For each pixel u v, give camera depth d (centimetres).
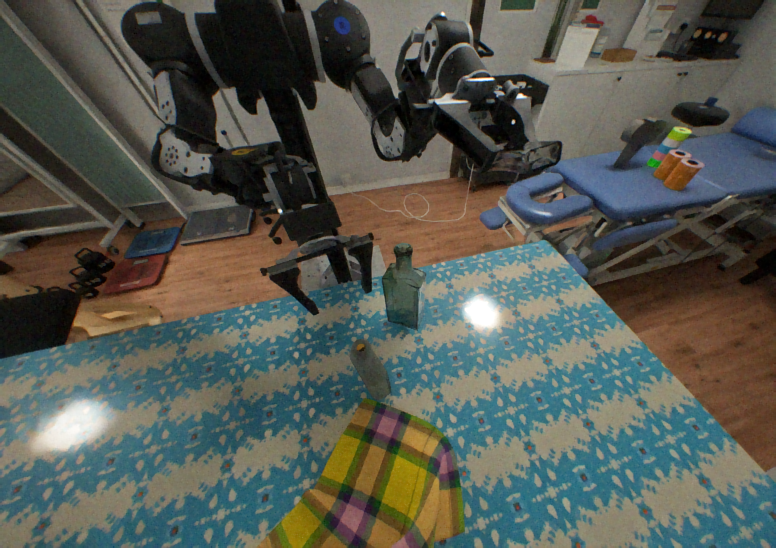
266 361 50.2
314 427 43.1
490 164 27.1
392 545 33.9
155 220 199.3
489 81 28.0
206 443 41.5
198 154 37.1
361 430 42.5
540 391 47.2
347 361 50.4
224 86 46.5
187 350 51.5
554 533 35.2
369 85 47.4
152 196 177.5
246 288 158.0
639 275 168.5
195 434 42.2
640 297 157.0
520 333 54.8
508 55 181.6
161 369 49.0
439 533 34.8
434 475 36.1
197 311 147.0
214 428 42.8
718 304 154.3
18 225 178.6
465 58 28.1
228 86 47.3
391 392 46.8
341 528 33.1
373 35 153.6
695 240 191.5
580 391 47.3
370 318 56.7
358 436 41.9
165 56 39.6
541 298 60.8
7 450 40.6
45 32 120.8
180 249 179.2
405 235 191.4
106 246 167.9
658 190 104.7
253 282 161.1
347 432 42.3
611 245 106.8
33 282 159.1
